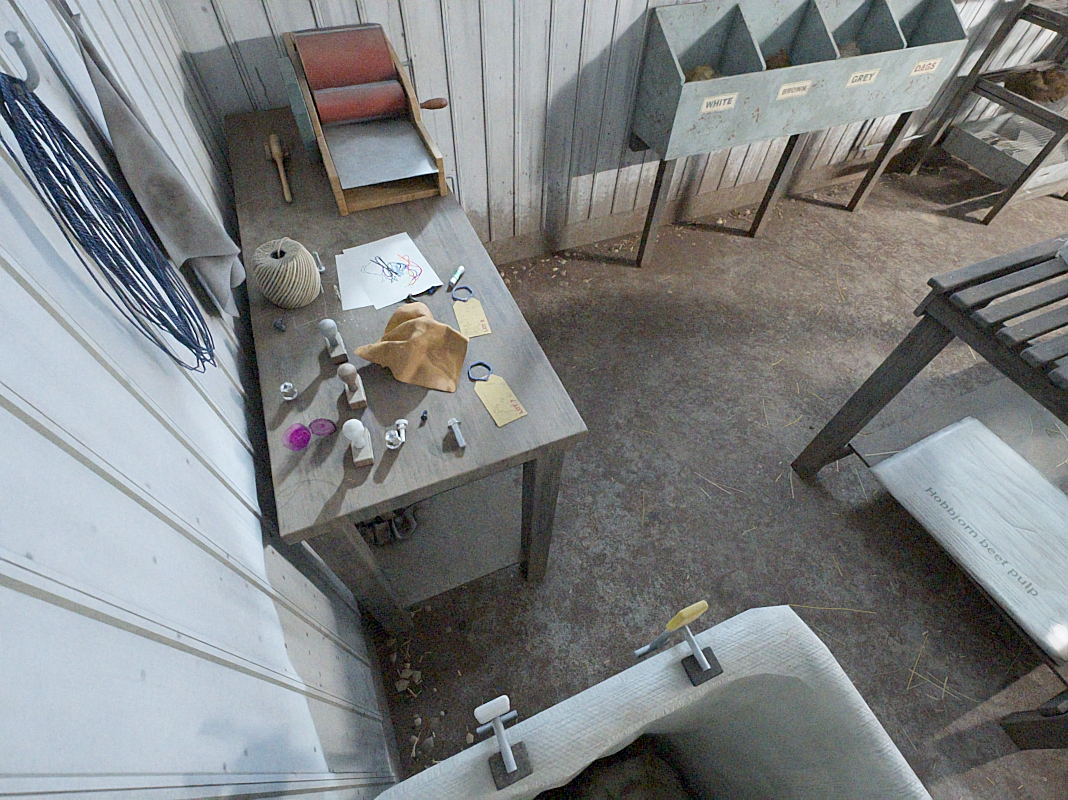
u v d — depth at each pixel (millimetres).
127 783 339
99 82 583
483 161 1922
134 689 382
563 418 869
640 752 860
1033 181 2581
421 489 784
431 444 828
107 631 373
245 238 1128
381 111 1268
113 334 519
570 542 1563
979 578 1313
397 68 1280
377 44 1245
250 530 724
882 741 439
